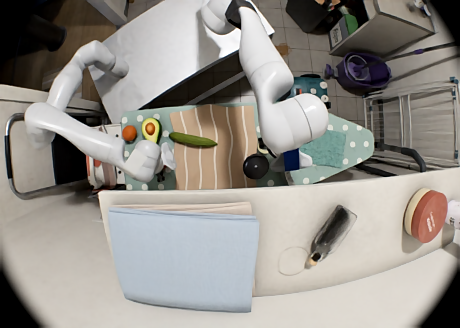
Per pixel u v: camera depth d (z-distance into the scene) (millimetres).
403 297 246
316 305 300
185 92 1742
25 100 686
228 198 327
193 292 287
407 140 1360
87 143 460
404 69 1264
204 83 1733
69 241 522
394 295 261
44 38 1426
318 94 1500
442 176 318
